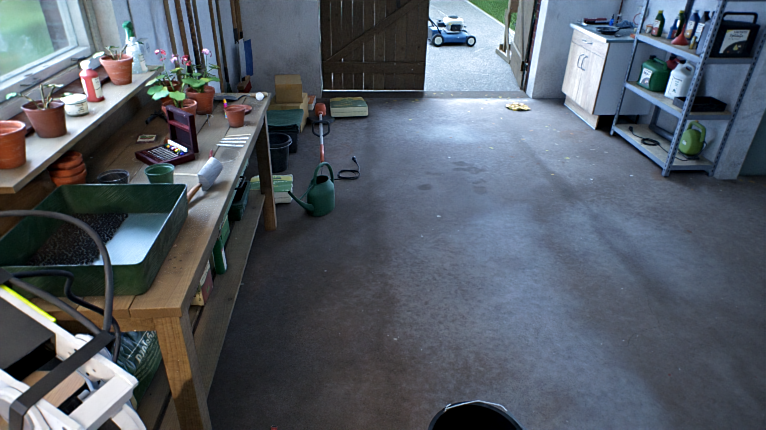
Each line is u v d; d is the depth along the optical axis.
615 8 5.492
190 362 1.509
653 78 4.374
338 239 3.222
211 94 2.581
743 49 3.683
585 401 2.171
